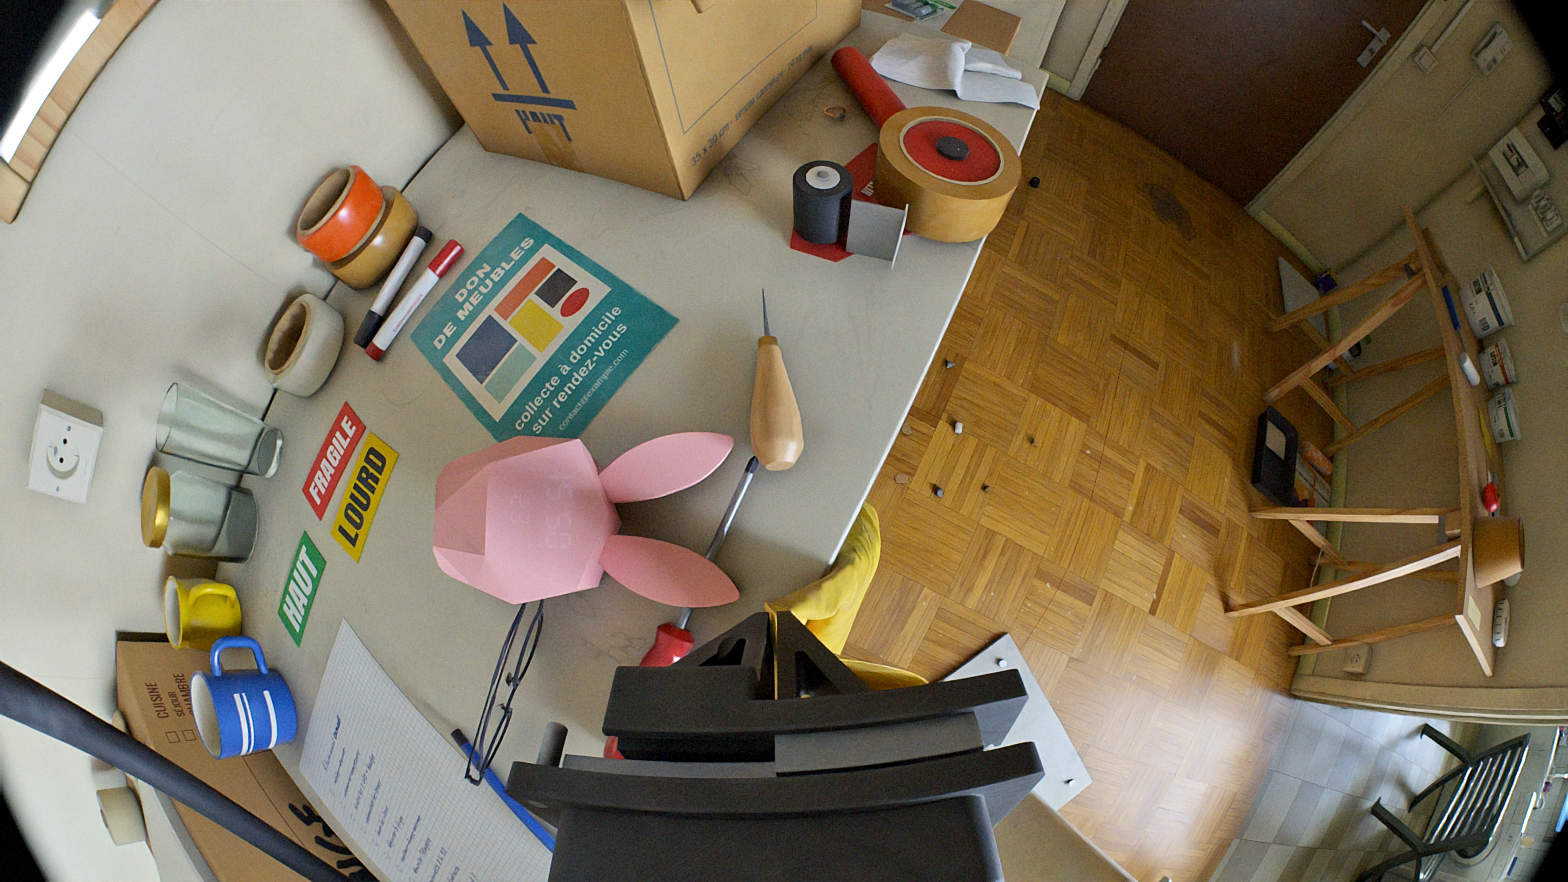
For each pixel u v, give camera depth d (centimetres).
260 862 13.0
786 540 28.2
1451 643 31.6
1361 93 46.7
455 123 39.9
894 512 103.8
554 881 5.7
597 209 34.6
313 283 33.5
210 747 15.3
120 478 14.7
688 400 30.4
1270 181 106.9
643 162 31.3
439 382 31.5
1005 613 97.6
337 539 28.7
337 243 27.8
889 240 30.0
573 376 31.0
